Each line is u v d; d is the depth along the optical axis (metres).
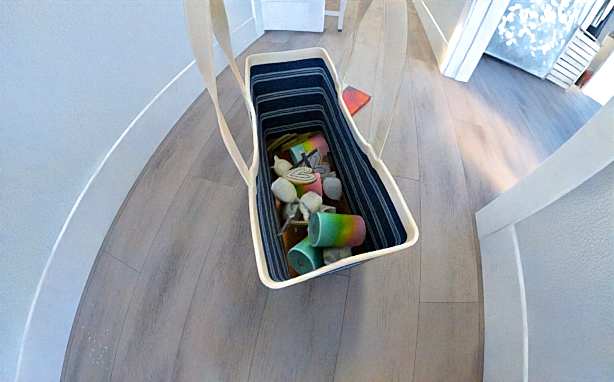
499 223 0.478
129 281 0.344
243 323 0.367
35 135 0.176
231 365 0.307
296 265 0.401
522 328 0.298
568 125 1.104
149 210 0.462
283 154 0.637
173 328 0.319
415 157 0.701
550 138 0.941
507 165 0.749
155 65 0.497
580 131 0.275
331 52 1.053
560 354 0.199
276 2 1.004
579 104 1.460
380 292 0.450
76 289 0.258
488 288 0.448
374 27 1.379
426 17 1.523
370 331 0.396
